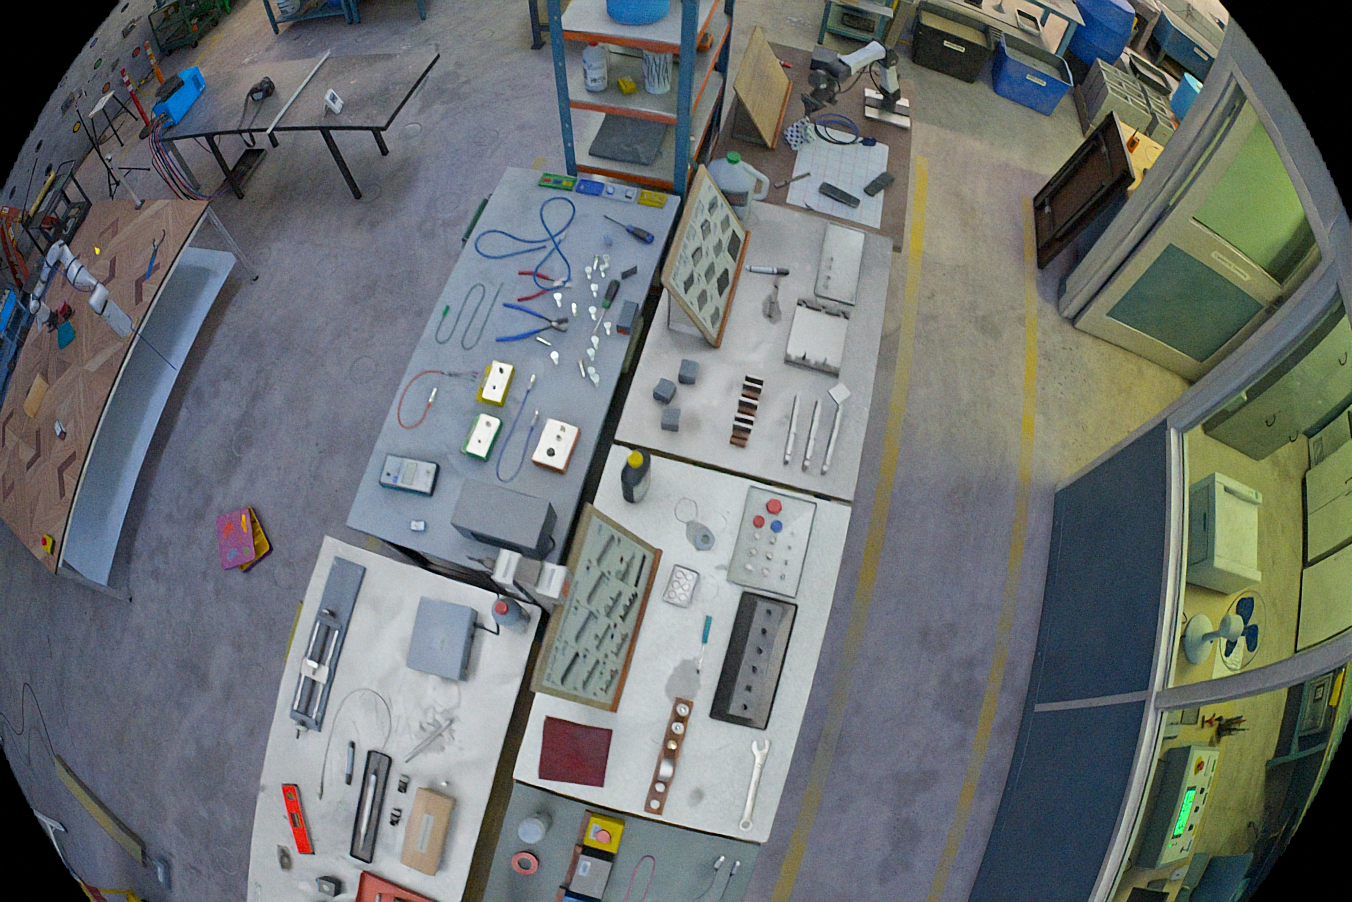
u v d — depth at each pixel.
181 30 4.072
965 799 2.540
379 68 2.828
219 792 2.418
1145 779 1.631
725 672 1.881
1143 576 2.042
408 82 2.778
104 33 2.704
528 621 1.899
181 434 2.966
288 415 3.009
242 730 2.532
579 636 1.703
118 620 2.635
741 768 1.799
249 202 3.445
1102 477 2.540
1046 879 1.887
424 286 3.235
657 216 2.363
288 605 2.730
